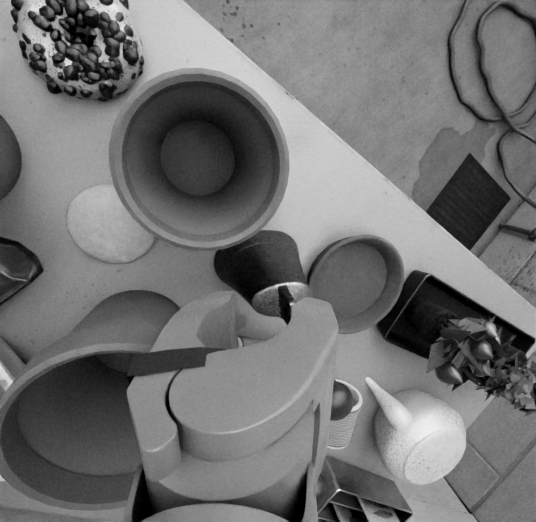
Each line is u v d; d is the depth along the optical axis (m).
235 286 0.299
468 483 1.141
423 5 1.073
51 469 0.247
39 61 0.226
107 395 0.319
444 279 0.439
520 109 1.294
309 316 0.171
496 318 0.468
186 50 0.273
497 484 1.078
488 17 1.145
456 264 0.436
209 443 0.103
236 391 0.117
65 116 0.267
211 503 0.090
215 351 0.140
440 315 0.386
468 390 0.537
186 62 0.276
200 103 0.237
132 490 0.106
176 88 0.206
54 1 0.216
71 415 0.279
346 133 1.152
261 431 0.106
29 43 0.222
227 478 0.101
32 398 0.235
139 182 0.225
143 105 0.198
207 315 0.170
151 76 0.273
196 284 0.347
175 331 0.152
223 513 0.088
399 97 1.159
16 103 0.256
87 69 0.234
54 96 0.261
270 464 0.105
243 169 0.287
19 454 0.228
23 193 0.278
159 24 0.263
